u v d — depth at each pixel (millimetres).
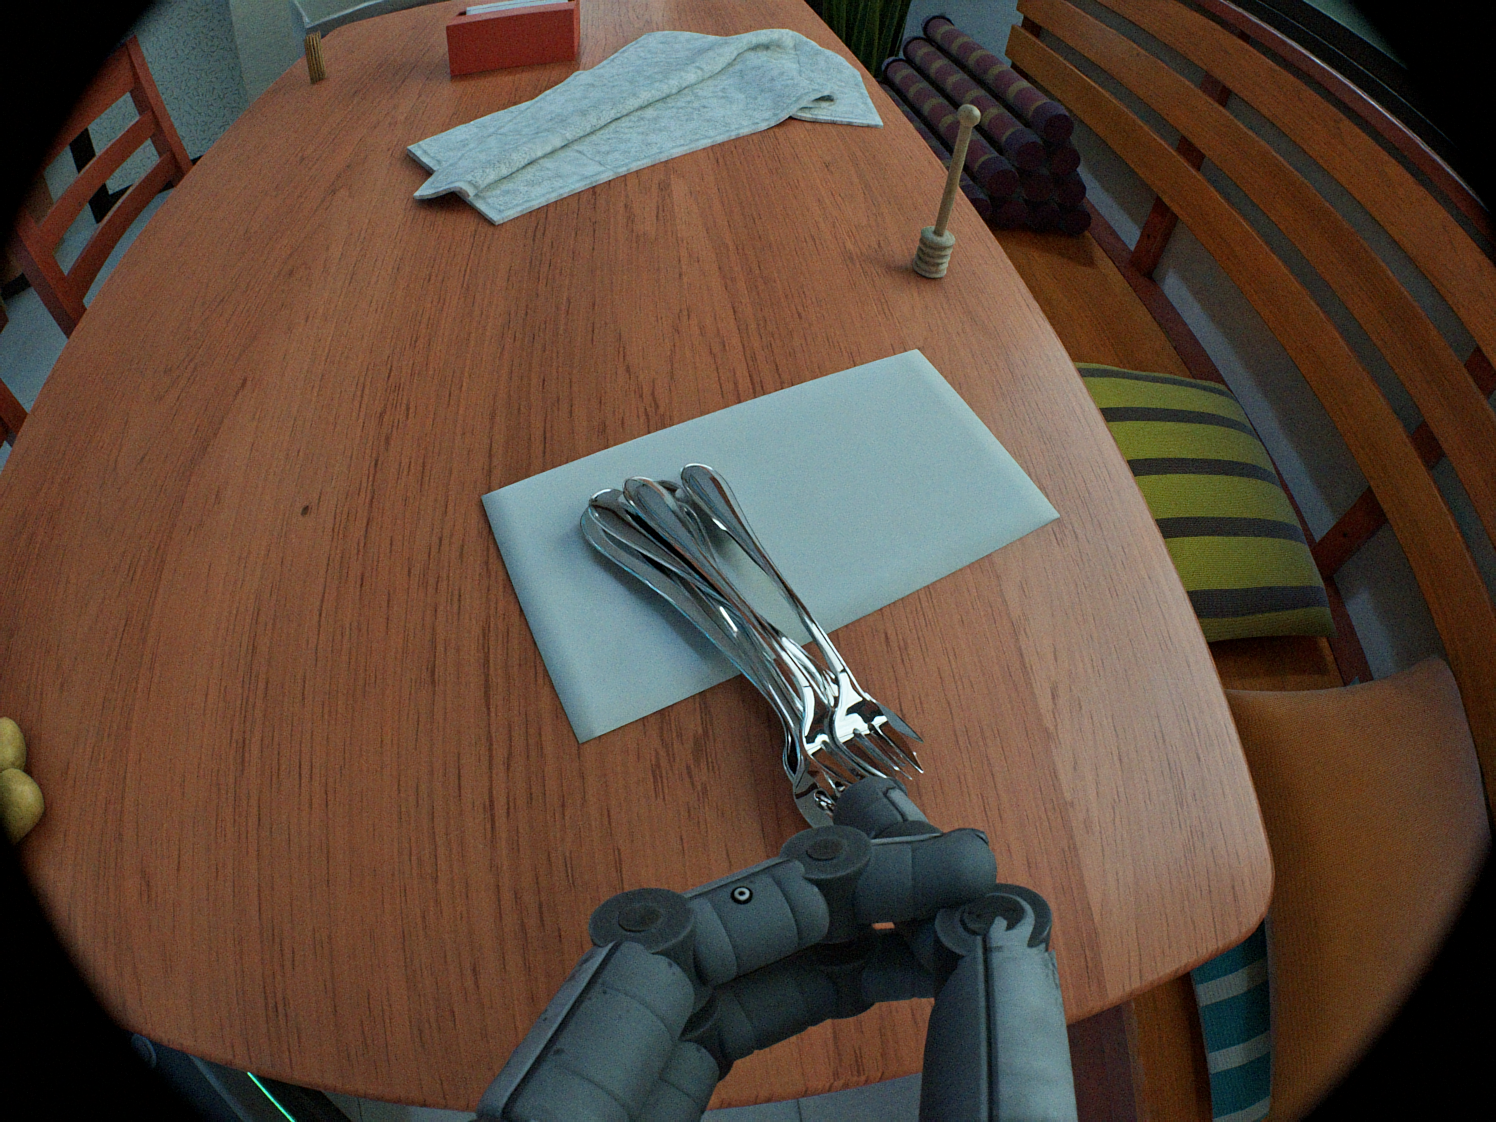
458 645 252
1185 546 586
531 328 349
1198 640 277
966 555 291
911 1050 184
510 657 252
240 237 402
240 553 262
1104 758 245
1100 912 211
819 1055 183
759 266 390
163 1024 144
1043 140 932
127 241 1713
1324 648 650
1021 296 400
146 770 202
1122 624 279
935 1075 77
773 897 109
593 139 467
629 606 267
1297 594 593
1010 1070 71
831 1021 190
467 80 557
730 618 254
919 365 351
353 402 314
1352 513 648
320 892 193
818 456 313
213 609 246
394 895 198
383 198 424
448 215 409
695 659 257
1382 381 595
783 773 237
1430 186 434
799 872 113
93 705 210
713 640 250
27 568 238
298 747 221
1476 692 427
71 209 505
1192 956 199
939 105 1063
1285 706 420
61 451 283
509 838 215
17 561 239
